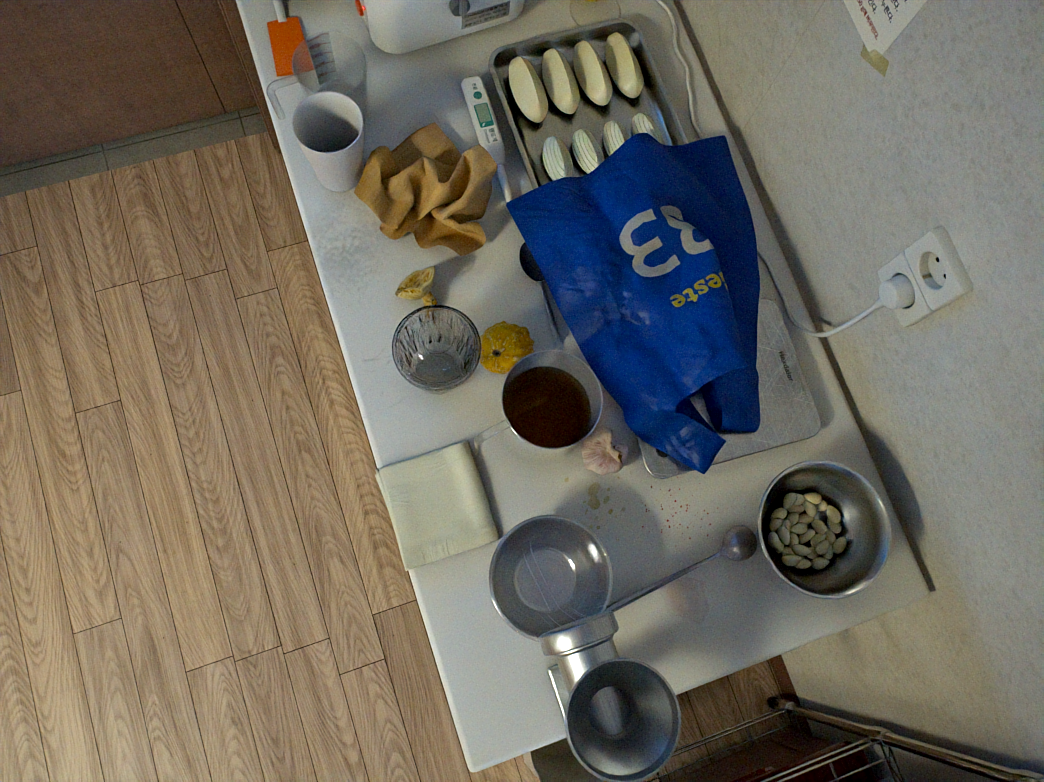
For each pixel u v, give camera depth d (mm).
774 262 1143
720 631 1013
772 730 1681
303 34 1166
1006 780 972
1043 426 804
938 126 819
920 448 1004
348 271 1086
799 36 992
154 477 1698
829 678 1458
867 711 1354
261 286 1818
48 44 1542
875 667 1282
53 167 1843
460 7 1083
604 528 1032
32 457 1687
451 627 987
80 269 1792
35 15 1471
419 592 995
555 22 1207
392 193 1071
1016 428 840
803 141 1048
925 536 1049
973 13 738
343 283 1081
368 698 1630
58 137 1791
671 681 994
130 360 1753
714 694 1689
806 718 1522
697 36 1229
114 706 1587
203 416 1737
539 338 1086
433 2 1085
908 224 905
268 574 1671
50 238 1803
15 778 1543
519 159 1148
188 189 1858
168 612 1637
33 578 1630
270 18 1168
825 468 1019
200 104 1843
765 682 1704
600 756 775
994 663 990
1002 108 739
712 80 1225
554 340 1083
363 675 1639
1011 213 764
